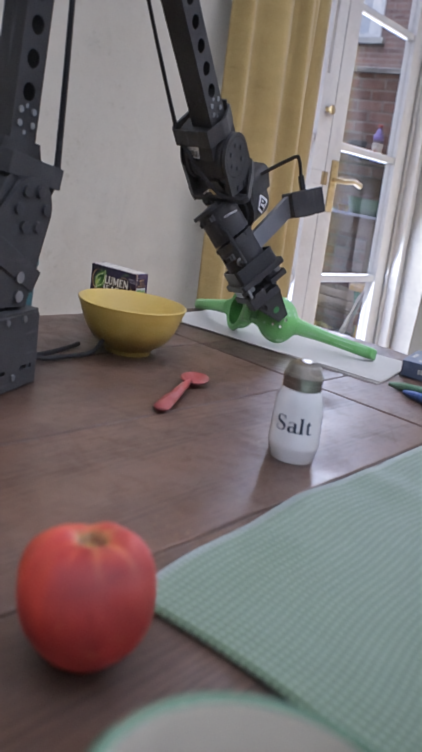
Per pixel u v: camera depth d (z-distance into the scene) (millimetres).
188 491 529
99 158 1542
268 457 622
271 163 1774
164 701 169
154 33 849
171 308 919
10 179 643
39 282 1498
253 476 576
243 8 1652
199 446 620
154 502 503
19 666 321
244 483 560
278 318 1017
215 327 1101
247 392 803
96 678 322
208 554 439
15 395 666
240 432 672
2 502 465
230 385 818
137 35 1542
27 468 520
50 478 511
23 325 672
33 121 669
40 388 697
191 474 560
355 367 1000
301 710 175
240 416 717
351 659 362
